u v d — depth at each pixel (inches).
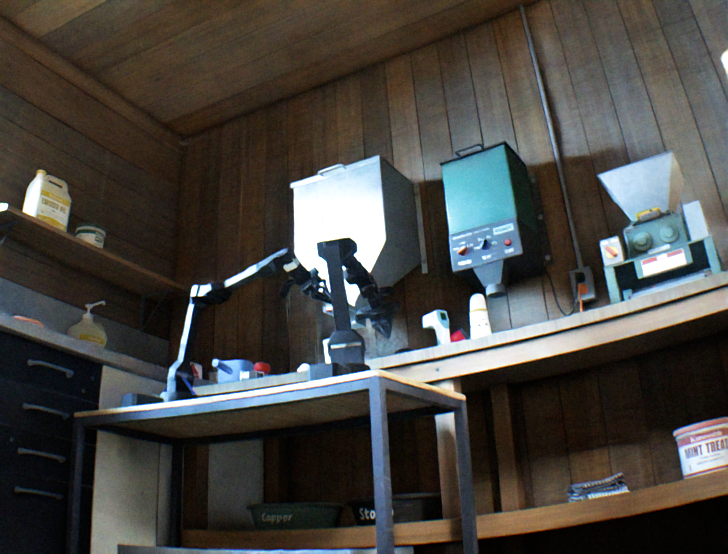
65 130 134.69
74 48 138.74
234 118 159.20
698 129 102.10
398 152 130.98
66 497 78.77
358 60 143.78
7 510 71.10
